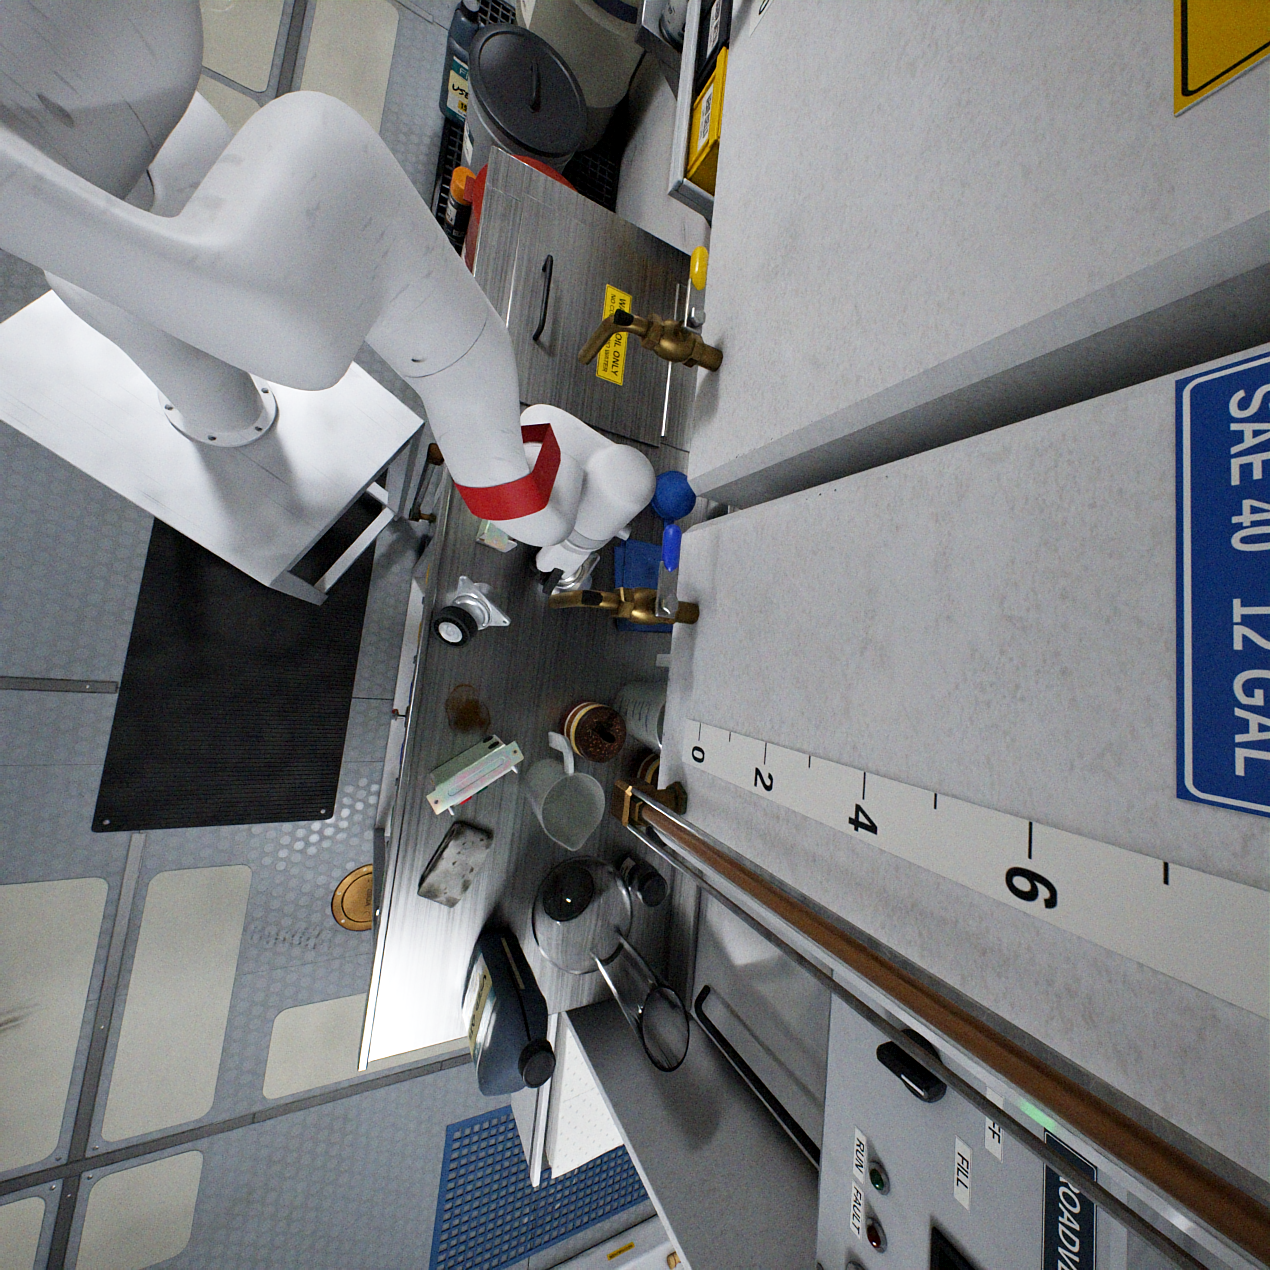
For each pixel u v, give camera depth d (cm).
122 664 119.0
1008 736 21.7
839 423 33.5
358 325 27.1
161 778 121.2
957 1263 36.0
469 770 66.9
